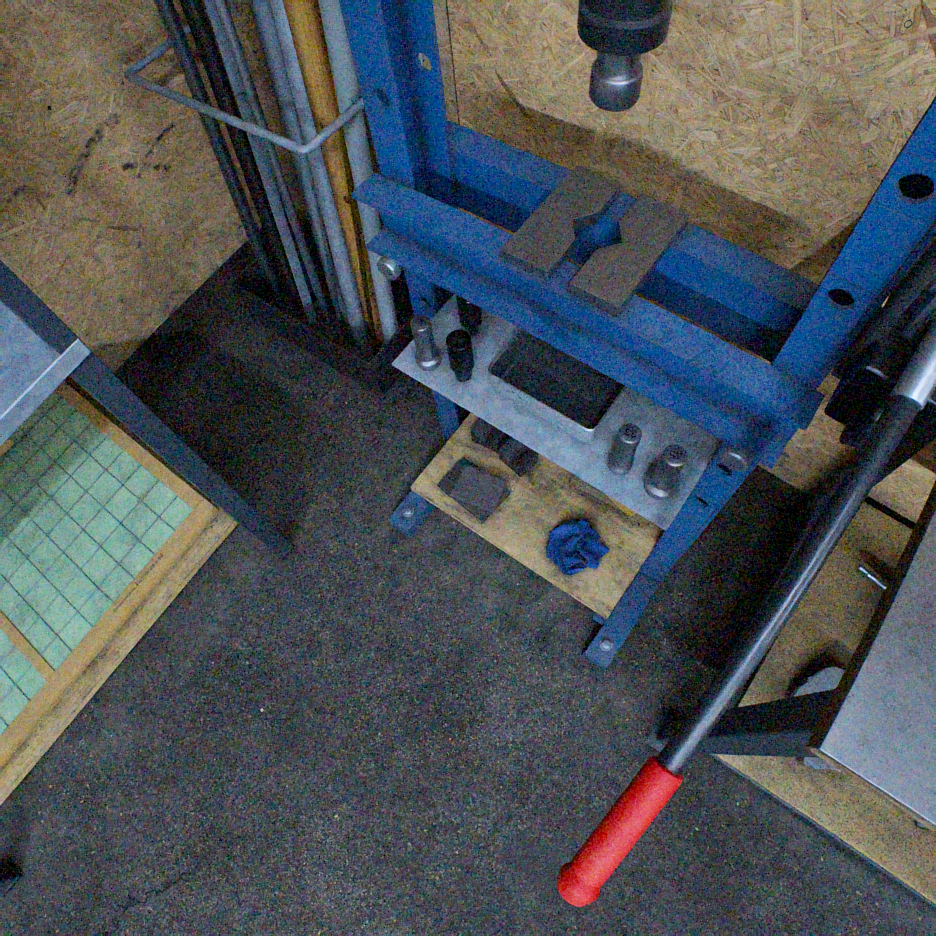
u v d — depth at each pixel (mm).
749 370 622
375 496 1545
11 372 718
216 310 1829
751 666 440
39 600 1196
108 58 1197
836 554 1144
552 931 1141
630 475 860
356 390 1669
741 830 1177
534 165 762
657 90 818
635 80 501
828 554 434
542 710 1314
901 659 481
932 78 609
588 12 453
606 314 664
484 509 1261
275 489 1579
